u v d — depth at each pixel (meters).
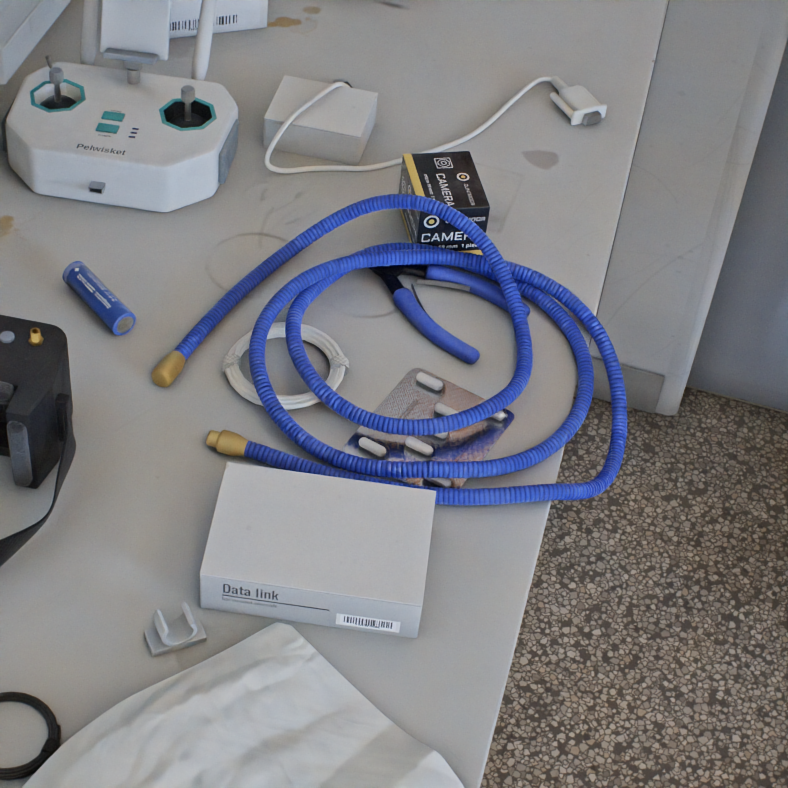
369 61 1.294
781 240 1.927
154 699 0.826
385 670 0.879
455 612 0.911
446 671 0.882
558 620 1.848
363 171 1.190
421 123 1.239
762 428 2.099
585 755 1.721
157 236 1.118
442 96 1.268
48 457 0.945
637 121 1.268
